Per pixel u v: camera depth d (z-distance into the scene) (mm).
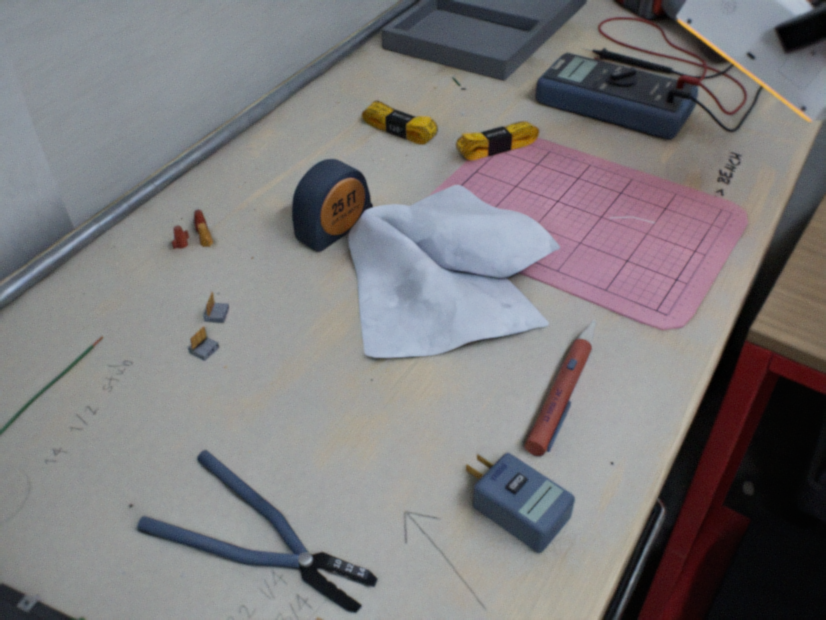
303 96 1042
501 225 763
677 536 948
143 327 745
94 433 657
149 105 892
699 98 1021
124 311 760
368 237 774
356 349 719
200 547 574
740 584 1235
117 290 782
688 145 943
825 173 1551
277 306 761
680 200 862
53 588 560
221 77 976
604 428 651
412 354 710
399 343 721
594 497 605
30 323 751
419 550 577
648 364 699
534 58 1105
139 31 843
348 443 646
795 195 1610
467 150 908
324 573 565
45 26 745
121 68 840
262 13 999
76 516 601
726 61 1090
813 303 738
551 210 853
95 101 826
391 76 1075
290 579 562
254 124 995
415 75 1076
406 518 596
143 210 874
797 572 1246
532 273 782
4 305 763
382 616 542
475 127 980
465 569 565
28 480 625
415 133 956
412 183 899
